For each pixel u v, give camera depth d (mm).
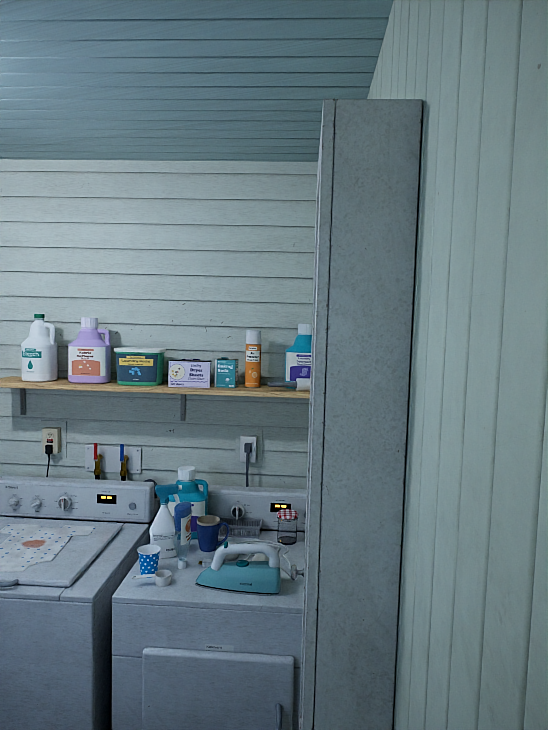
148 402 2362
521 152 412
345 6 1135
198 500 2058
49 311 2354
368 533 833
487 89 499
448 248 617
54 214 2319
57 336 2361
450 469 580
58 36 1288
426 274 727
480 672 471
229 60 1385
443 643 586
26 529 2062
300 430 2331
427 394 697
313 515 836
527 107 404
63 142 2069
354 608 844
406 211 791
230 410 2341
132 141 2035
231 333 2315
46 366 2199
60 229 2326
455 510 557
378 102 782
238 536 2101
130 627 1635
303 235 2263
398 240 795
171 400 2356
